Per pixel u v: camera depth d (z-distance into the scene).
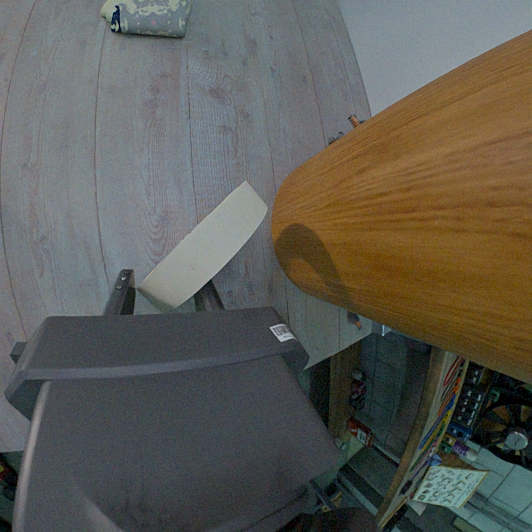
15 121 0.107
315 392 1.400
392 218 0.097
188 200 0.197
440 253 0.077
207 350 0.061
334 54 0.274
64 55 0.114
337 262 0.150
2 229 0.117
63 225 0.146
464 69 0.056
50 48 0.104
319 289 0.203
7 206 0.117
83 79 0.131
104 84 0.142
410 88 0.240
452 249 0.071
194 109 0.188
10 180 0.115
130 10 0.118
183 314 0.072
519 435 0.336
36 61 0.101
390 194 0.096
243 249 0.229
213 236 0.098
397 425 1.112
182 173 0.192
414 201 0.083
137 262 0.181
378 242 0.109
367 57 0.281
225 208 0.102
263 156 0.230
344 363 1.227
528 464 0.282
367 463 1.742
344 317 0.318
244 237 0.107
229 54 0.195
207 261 0.099
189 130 0.189
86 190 0.152
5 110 0.099
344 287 0.158
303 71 0.246
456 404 0.532
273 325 0.079
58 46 0.108
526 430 0.331
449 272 0.075
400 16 0.192
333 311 0.304
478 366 0.478
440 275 0.079
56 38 0.104
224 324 0.073
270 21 0.213
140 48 0.149
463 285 0.070
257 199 0.125
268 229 0.241
